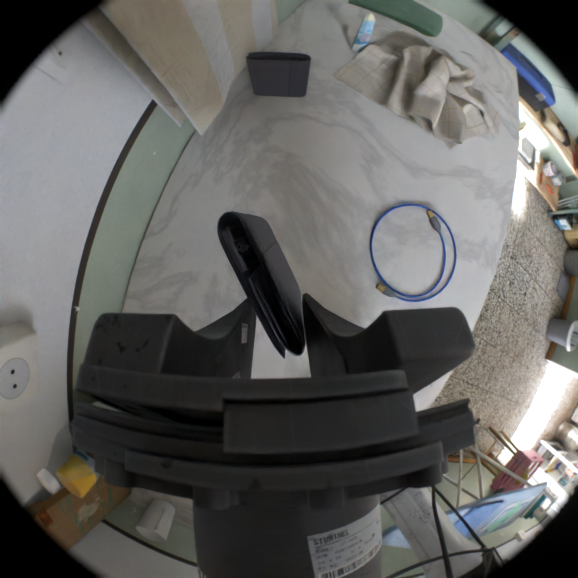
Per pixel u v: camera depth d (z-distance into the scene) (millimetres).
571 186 989
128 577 195
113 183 241
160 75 147
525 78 475
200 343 56
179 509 453
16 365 126
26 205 123
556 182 1033
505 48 415
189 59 155
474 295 386
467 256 377
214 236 370
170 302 382
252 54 233
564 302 1309
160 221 365
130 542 313
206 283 379
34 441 170
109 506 332
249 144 352
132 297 380
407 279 381
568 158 650
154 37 104
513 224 1228
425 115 305
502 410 1413
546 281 1282
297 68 255
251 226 128
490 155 351
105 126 174
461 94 304
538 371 1383
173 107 237
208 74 195
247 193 362
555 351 1274
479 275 382
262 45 250
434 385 407
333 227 370
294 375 399
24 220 127
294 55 240
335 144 353
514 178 356
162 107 220
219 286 379
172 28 107
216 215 366
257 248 128
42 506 128
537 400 1430
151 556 305
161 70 143
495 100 329
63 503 175
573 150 637
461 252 376
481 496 579
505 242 1244
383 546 577
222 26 157
